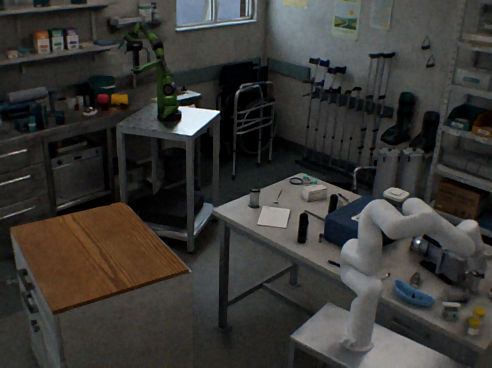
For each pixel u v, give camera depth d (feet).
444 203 14.407
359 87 16.127
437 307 7.210
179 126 12.208
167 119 12.477
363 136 16.504
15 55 12.082
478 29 13.149
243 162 18.293
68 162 12.847
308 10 17.244
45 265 7.855
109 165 13.574
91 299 7.196
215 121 13.119
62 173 12.825
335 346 6.810
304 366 9.758
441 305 6.975
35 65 13.299
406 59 15.339
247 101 18.026
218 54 17.578
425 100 15.285
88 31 14.028
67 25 13.552
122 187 12.851
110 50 14.693
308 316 11.063
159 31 15.636
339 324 7.204
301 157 18.885
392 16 15.259
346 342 6.785
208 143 17.398
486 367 9.821
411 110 15.398
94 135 15.219
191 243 12.879
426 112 15.058
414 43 15.026
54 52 12.788
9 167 11.649
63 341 7.195
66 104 13.736
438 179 15.692
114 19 14.133
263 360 9.865
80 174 13.200
